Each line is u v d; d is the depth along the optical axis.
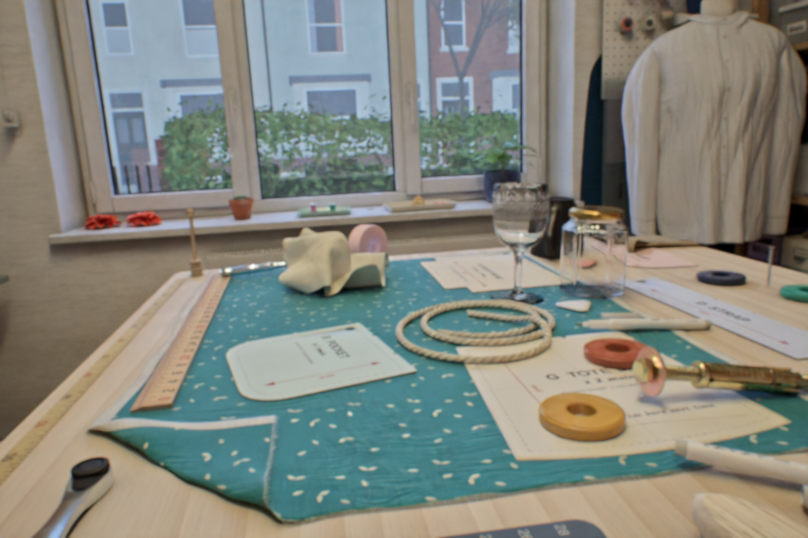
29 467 0.393
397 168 2.389
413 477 0.361
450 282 0.831
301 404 0.468
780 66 1.875
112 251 2.031
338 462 0.381
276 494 0.349
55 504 0.350
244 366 0.550
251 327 0.672
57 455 0.407
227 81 2.200
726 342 0.561
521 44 2.385
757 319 0.618
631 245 0.975
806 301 0.668
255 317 0.711
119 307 2.072
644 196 2.003
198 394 0.496
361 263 0.849
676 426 0.407
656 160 1.979
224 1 2.145
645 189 1.997
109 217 2.091
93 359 0.593
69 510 0.326
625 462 0.366
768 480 0.342
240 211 2.122
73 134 2.155
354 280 0.815
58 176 2.000
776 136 1.908
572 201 0.967
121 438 0.414
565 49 2.224
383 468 0.372
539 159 2.447
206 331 0.660
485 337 0.593
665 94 1.928
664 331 0.597
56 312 2.041
